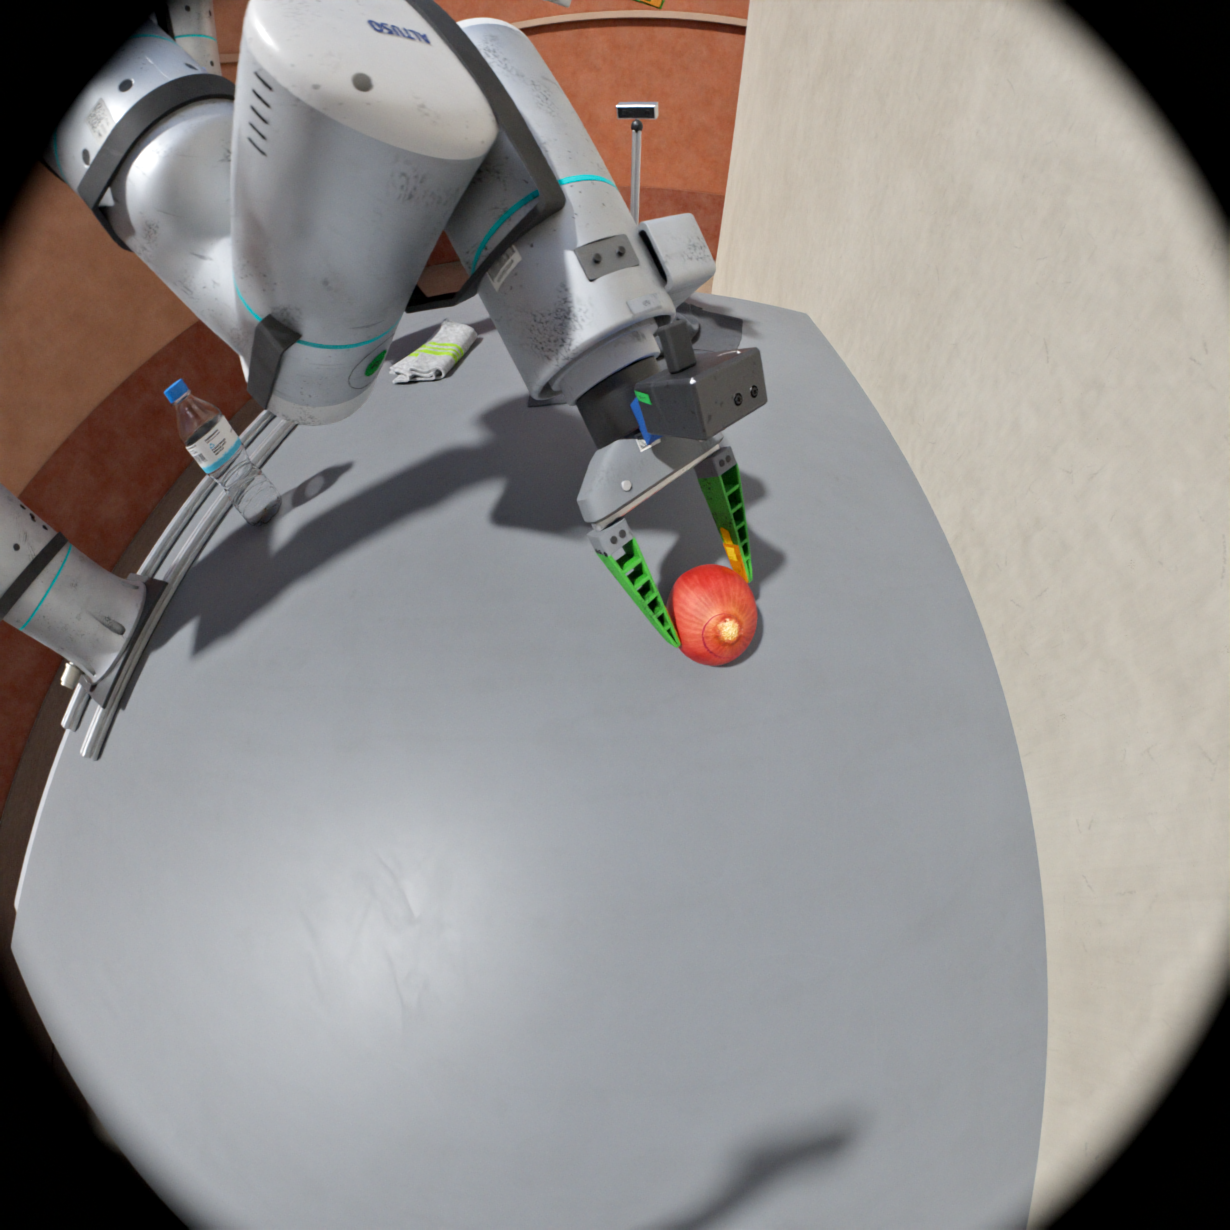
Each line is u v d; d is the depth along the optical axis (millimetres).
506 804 223
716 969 171
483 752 240
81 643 180
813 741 243
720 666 275
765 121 1096
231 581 315
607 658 278
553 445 413
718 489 222
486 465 396
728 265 2207
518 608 300
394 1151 94
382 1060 128
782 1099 122
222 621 287
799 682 267
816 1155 96
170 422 1651
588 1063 142
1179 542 99
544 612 298
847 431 456
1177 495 98
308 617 292
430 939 175
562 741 246
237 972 134
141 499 1529
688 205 3642
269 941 153
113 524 1317
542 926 185
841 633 289
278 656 270
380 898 184
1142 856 96
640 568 216
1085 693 187
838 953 168
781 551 334
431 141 63
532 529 344
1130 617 146
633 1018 157
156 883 147
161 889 146
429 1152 99
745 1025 151
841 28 355
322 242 78
